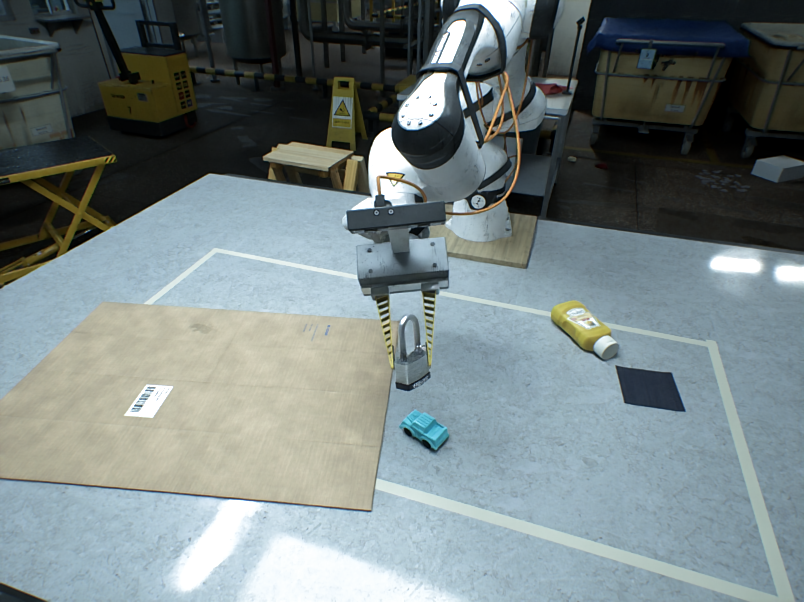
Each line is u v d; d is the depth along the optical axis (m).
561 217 3.617
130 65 5.001
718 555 0.684
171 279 1.242
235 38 6.703
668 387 0.941
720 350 1.035
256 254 1.348
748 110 4.590
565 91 3.350
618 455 0.816
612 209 3.735
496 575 0.658
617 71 4.491
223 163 4.483
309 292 1.199
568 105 3.092
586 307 1.157
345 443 0.826
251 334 1.059
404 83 4.374
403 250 0.715
